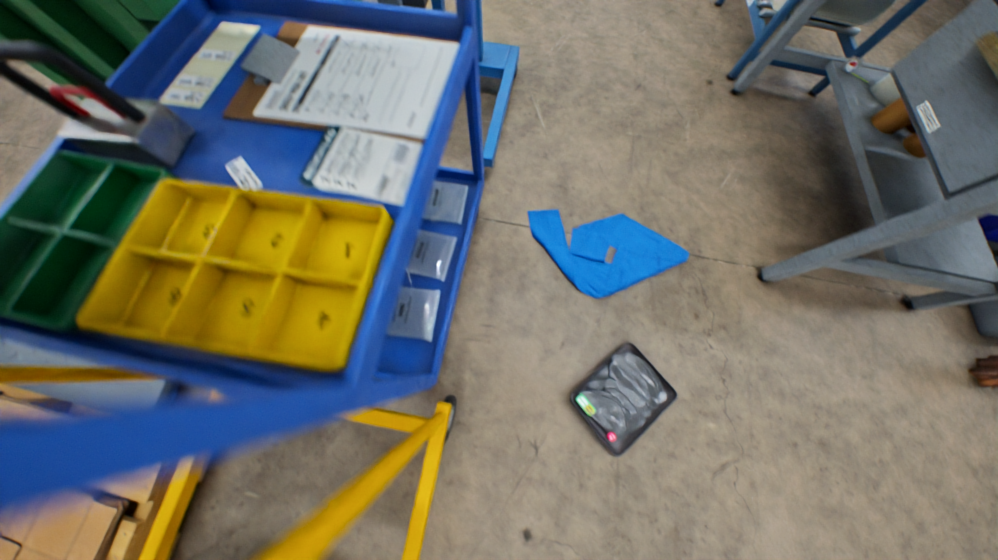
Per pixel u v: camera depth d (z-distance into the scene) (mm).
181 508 527
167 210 281
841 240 655
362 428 712
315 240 288
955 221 486
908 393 777
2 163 939
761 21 1035
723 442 725
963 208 463
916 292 882
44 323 225
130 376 422
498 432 719
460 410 733
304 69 370
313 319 264
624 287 838
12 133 984
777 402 761
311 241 283
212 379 221
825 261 695
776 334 822
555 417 734
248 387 220
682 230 926
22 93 1050
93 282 239
